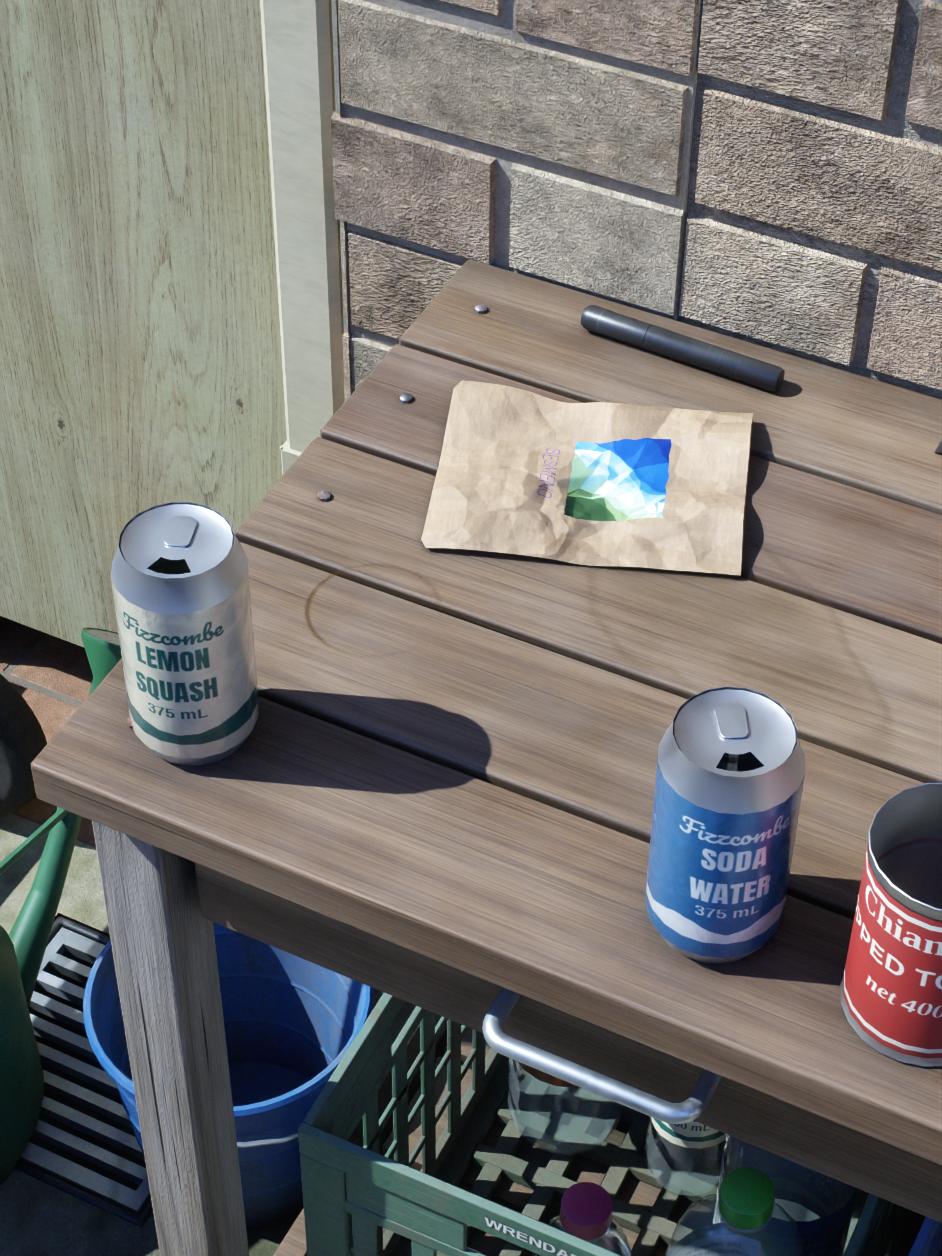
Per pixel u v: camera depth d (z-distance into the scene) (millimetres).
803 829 1180
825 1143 1167
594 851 1169
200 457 2014
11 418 2098
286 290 1647
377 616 1288
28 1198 1925
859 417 1413
